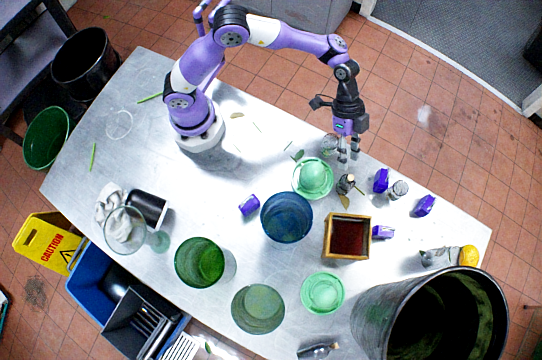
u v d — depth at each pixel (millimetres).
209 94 915
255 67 1943
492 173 1780
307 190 816
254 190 837
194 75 588
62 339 1430
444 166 1784
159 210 737
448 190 1742
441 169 1778
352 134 665
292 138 879
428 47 2041
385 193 841
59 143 1125
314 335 735
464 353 489
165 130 881
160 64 947
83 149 862
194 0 2129
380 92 1912
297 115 1851
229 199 829
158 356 1105
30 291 1499
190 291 760
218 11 489
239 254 790
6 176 1712
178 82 609
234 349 1485
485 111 1909
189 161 856
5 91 1154
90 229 795
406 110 1882
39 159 1003
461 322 551
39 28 1275
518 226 1681
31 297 1487
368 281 775
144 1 2144
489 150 1825
